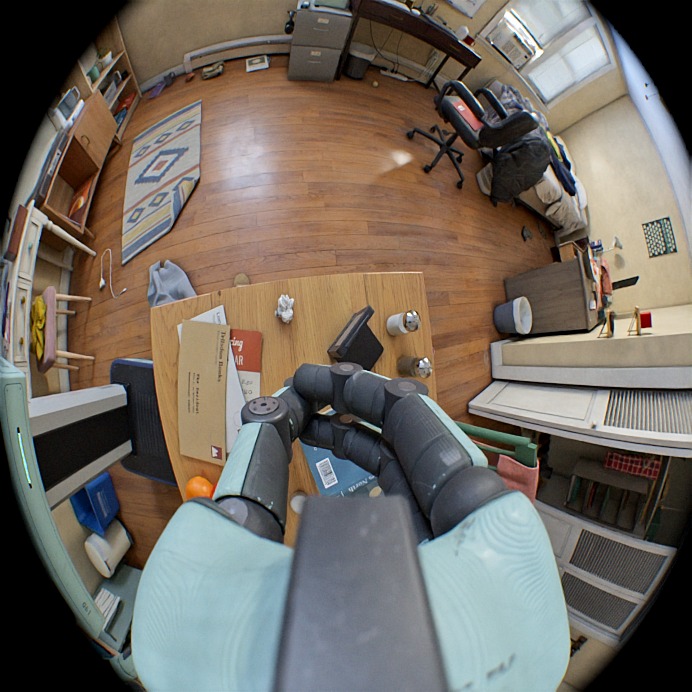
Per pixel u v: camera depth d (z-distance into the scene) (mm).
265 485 62
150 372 620
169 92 692
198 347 316
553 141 1108
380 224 1270
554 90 923
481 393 1480
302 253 1112
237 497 53
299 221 1109
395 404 95
